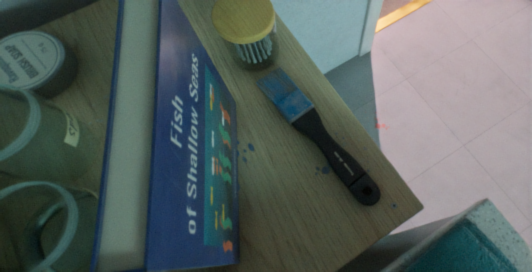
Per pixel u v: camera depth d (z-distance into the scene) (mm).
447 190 1269
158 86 255
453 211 1243
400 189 485
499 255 399
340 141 508
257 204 478
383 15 1533
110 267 217
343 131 514
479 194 1264
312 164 497
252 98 533
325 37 1196
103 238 223
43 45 524
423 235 507
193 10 589
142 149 242
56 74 510
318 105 528
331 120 520
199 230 311
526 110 1376
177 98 290
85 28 576
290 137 511
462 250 391
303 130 499
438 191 1267
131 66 265
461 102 1388
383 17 1529
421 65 1446
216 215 367
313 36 1146
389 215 473
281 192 483
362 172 479
